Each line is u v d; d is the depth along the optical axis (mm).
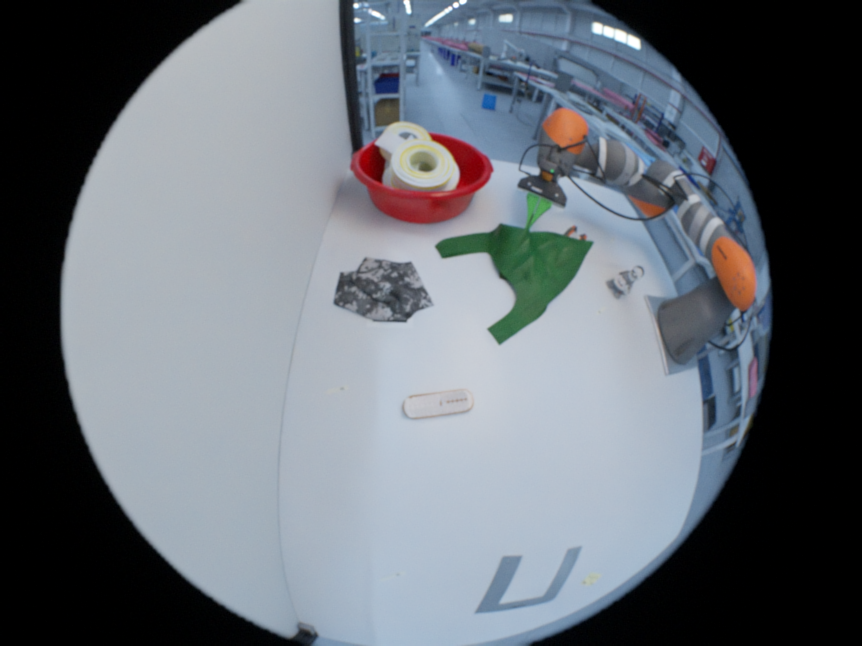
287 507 347
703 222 316
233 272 295
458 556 314
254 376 351
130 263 116
